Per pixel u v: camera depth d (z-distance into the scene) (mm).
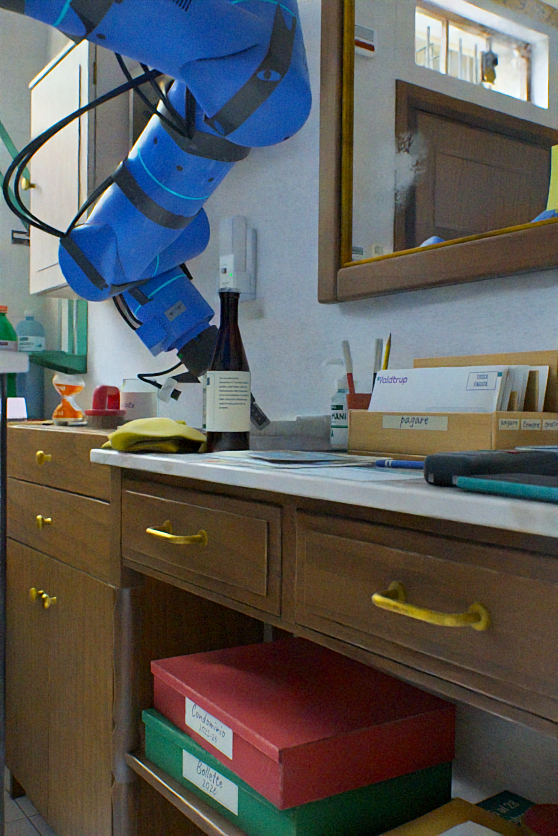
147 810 1333
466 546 634
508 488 599
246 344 1530
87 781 1381
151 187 938
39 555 1588
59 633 1495
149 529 1012
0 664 611
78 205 1721
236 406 1101
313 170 1360
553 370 947
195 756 1048
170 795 1071
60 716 1490
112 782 1299
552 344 971
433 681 669
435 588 657
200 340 1203
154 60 714
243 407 1107
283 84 732
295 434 1228
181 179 918
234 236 1484
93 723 1360
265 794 907
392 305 1201
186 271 1253
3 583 610
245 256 1495
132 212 973
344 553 752
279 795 882
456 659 639
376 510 724
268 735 912
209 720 1024
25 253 2442
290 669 1143
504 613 600
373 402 1080
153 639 1334
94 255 1030
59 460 1496
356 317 1268
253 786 930
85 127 1692
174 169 909
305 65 758
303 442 1222
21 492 1681
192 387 1703
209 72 718
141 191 946
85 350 2185
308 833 901
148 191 943
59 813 1493
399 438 999
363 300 1254
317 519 791
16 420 2071
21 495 1681
